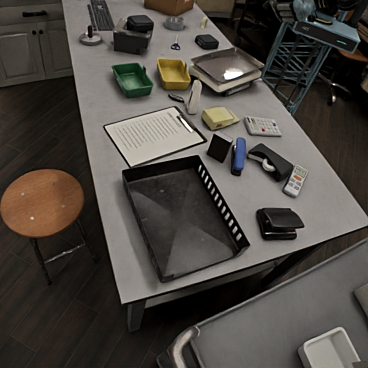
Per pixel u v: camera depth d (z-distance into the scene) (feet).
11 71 7.097
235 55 4.476
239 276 4.534
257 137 3.764
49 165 6.055
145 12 5.567
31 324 4.190
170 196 2.930
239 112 4.023
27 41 6.722
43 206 3.618
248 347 2.044
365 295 2.338
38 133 6.540
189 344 1.964
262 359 2.006
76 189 3.858
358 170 7.868
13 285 4.478
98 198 2.776
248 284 5.266
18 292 4.430
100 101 3.640
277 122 4.054
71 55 4.177
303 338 2.147
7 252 4.780
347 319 2.299
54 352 4.026
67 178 3.936
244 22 12.879
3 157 5.954
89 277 4.818
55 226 3.481
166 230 2.690
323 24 4.590
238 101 4.184
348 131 8.967
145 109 3.695
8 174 5.726
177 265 2.502
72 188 3.857
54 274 4.728
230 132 3.721
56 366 3.920
